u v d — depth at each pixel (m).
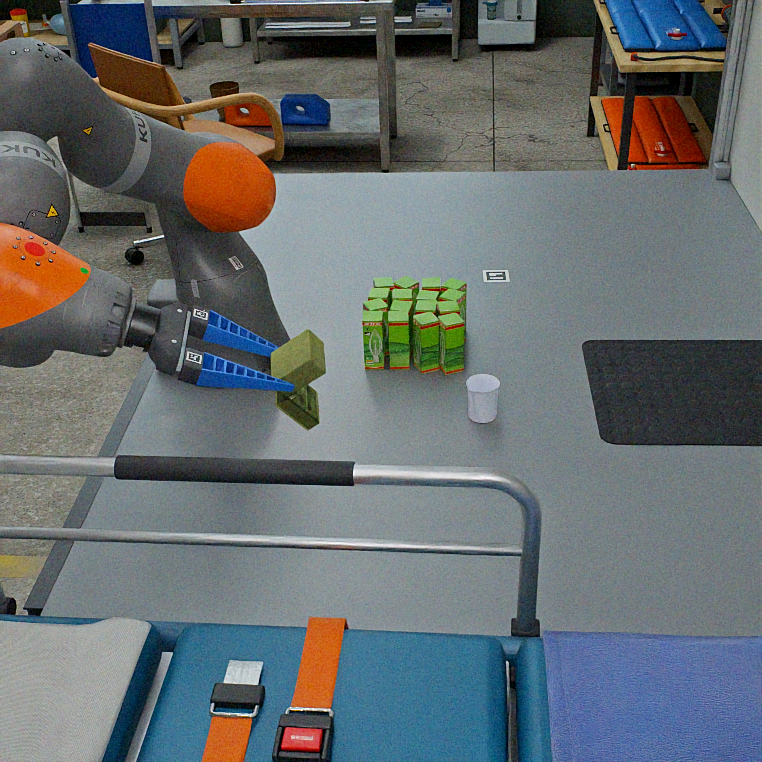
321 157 5.101
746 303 2.106
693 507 1.571
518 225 2.471
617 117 4.737
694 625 1.368
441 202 2.607
